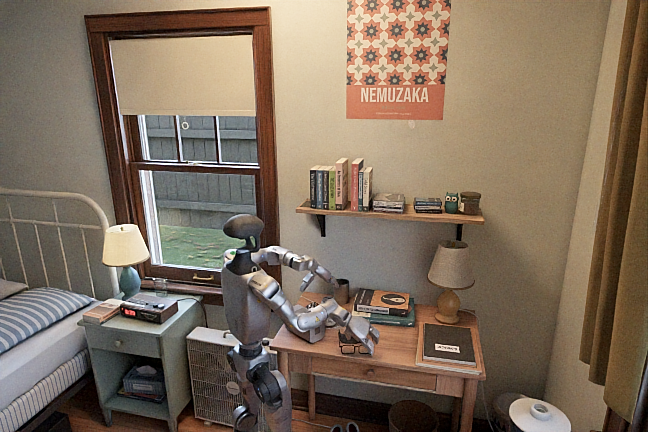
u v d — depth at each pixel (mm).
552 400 1972
